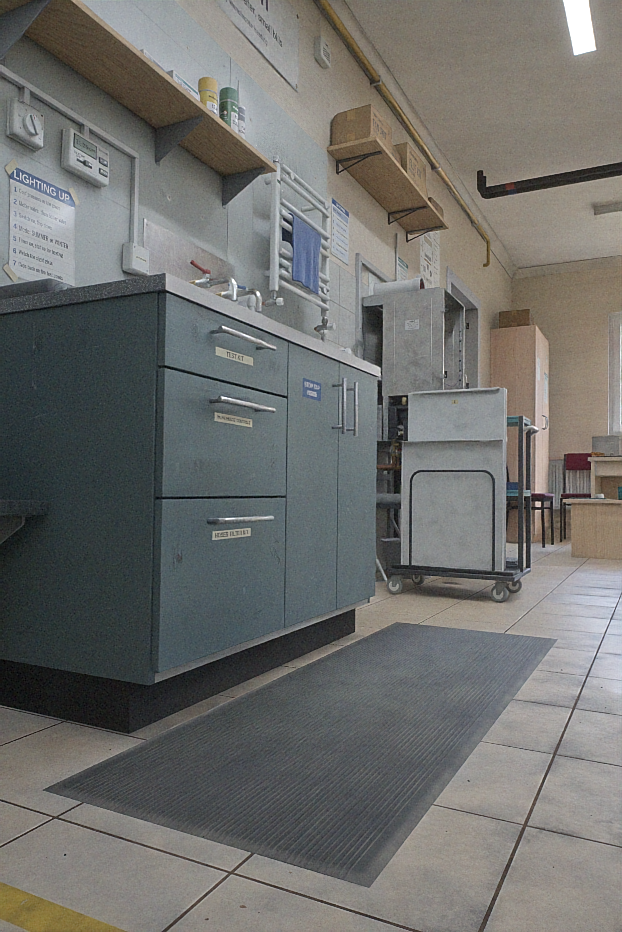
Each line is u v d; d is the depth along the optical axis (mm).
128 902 789
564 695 1612
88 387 1397
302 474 1812
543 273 7325
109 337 1376
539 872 862
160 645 1299
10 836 933
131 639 1323
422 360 3555
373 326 3896
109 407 1369
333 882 834
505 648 2067
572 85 4044
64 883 825
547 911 782
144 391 1330
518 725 1401
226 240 2533
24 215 1729
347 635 2238
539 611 2734
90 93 1933
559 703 1551
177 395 1347
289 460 1750
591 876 854
